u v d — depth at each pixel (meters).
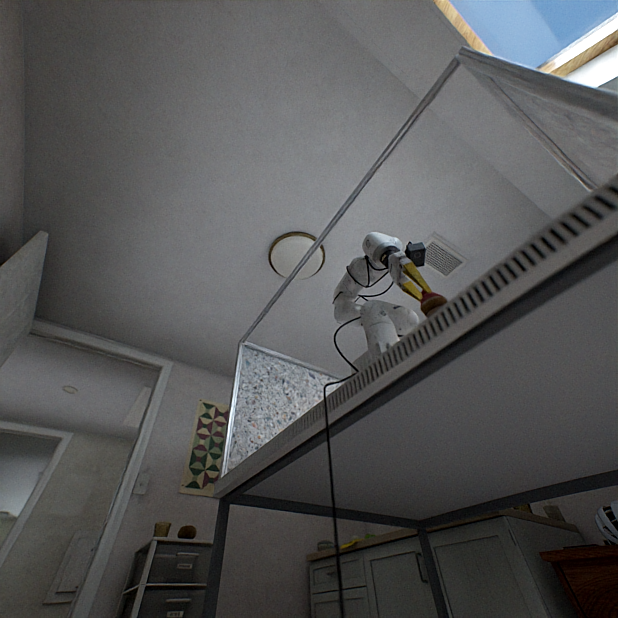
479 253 1.937
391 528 2.448
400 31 1.151
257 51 1.241
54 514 3.017
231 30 1.199
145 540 1.835
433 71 1.240
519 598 1.227
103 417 3.293
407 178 1.602
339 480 1.067
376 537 1.790
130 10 1.164
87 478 3.289
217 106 1.365
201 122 1.406
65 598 2.764
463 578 1.395
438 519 1.421
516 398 0.700
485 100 1.280
